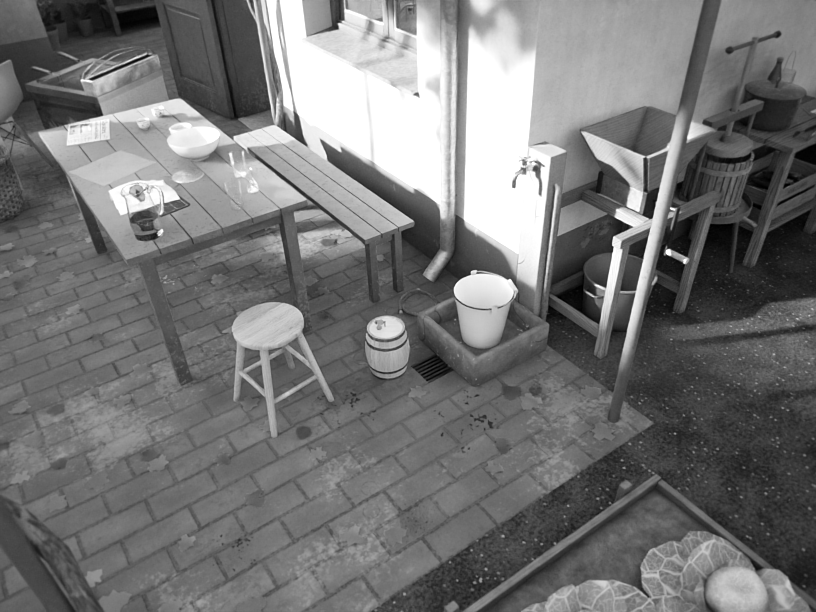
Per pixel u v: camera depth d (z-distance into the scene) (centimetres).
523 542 242.4
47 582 150.2
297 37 422.4
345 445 281.0
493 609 207.9
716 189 320.6
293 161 397.2
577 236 339.6
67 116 454.1
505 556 238.3
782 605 191.2
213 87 562.8
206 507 258.9
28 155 522.4
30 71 606.2
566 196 306.2
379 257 392.5
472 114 307.0
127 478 271.2
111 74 435.8
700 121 350.7
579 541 225.0
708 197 301.0
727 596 187.8
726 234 400.5
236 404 302.1
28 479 272.4
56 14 752.7
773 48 355.3
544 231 298.6
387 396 302.9
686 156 281.9
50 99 452.3
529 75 267.8
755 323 334.9
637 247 378.9
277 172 388.7
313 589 230.8
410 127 354.2
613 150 276.3
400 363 304.7
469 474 267.1
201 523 253.2
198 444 284.1
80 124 368.5
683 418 286.8
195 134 337.2
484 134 305.4
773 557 234.9
